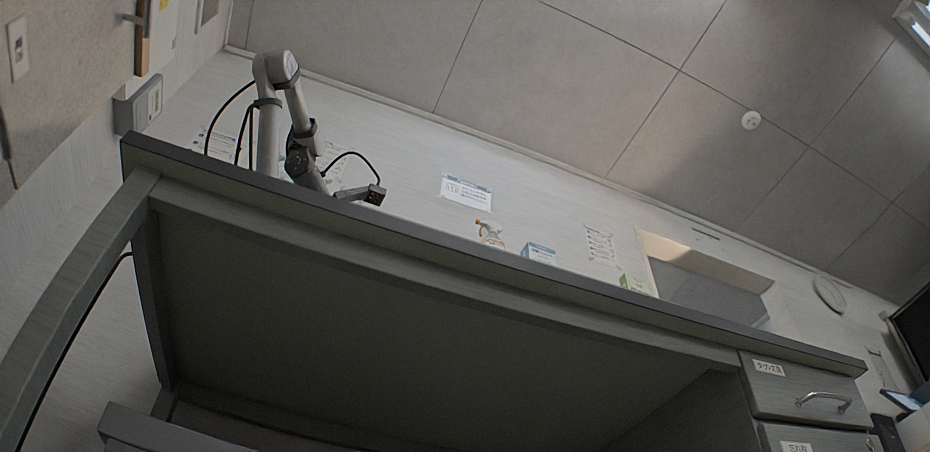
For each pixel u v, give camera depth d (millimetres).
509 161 2363
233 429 1032
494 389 970
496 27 2071
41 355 376
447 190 2008
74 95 478
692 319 829
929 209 2751
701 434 887
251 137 878
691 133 2422
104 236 501
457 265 730
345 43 2103
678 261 2583
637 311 806
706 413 896
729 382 869
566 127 2410
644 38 2094
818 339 2476
